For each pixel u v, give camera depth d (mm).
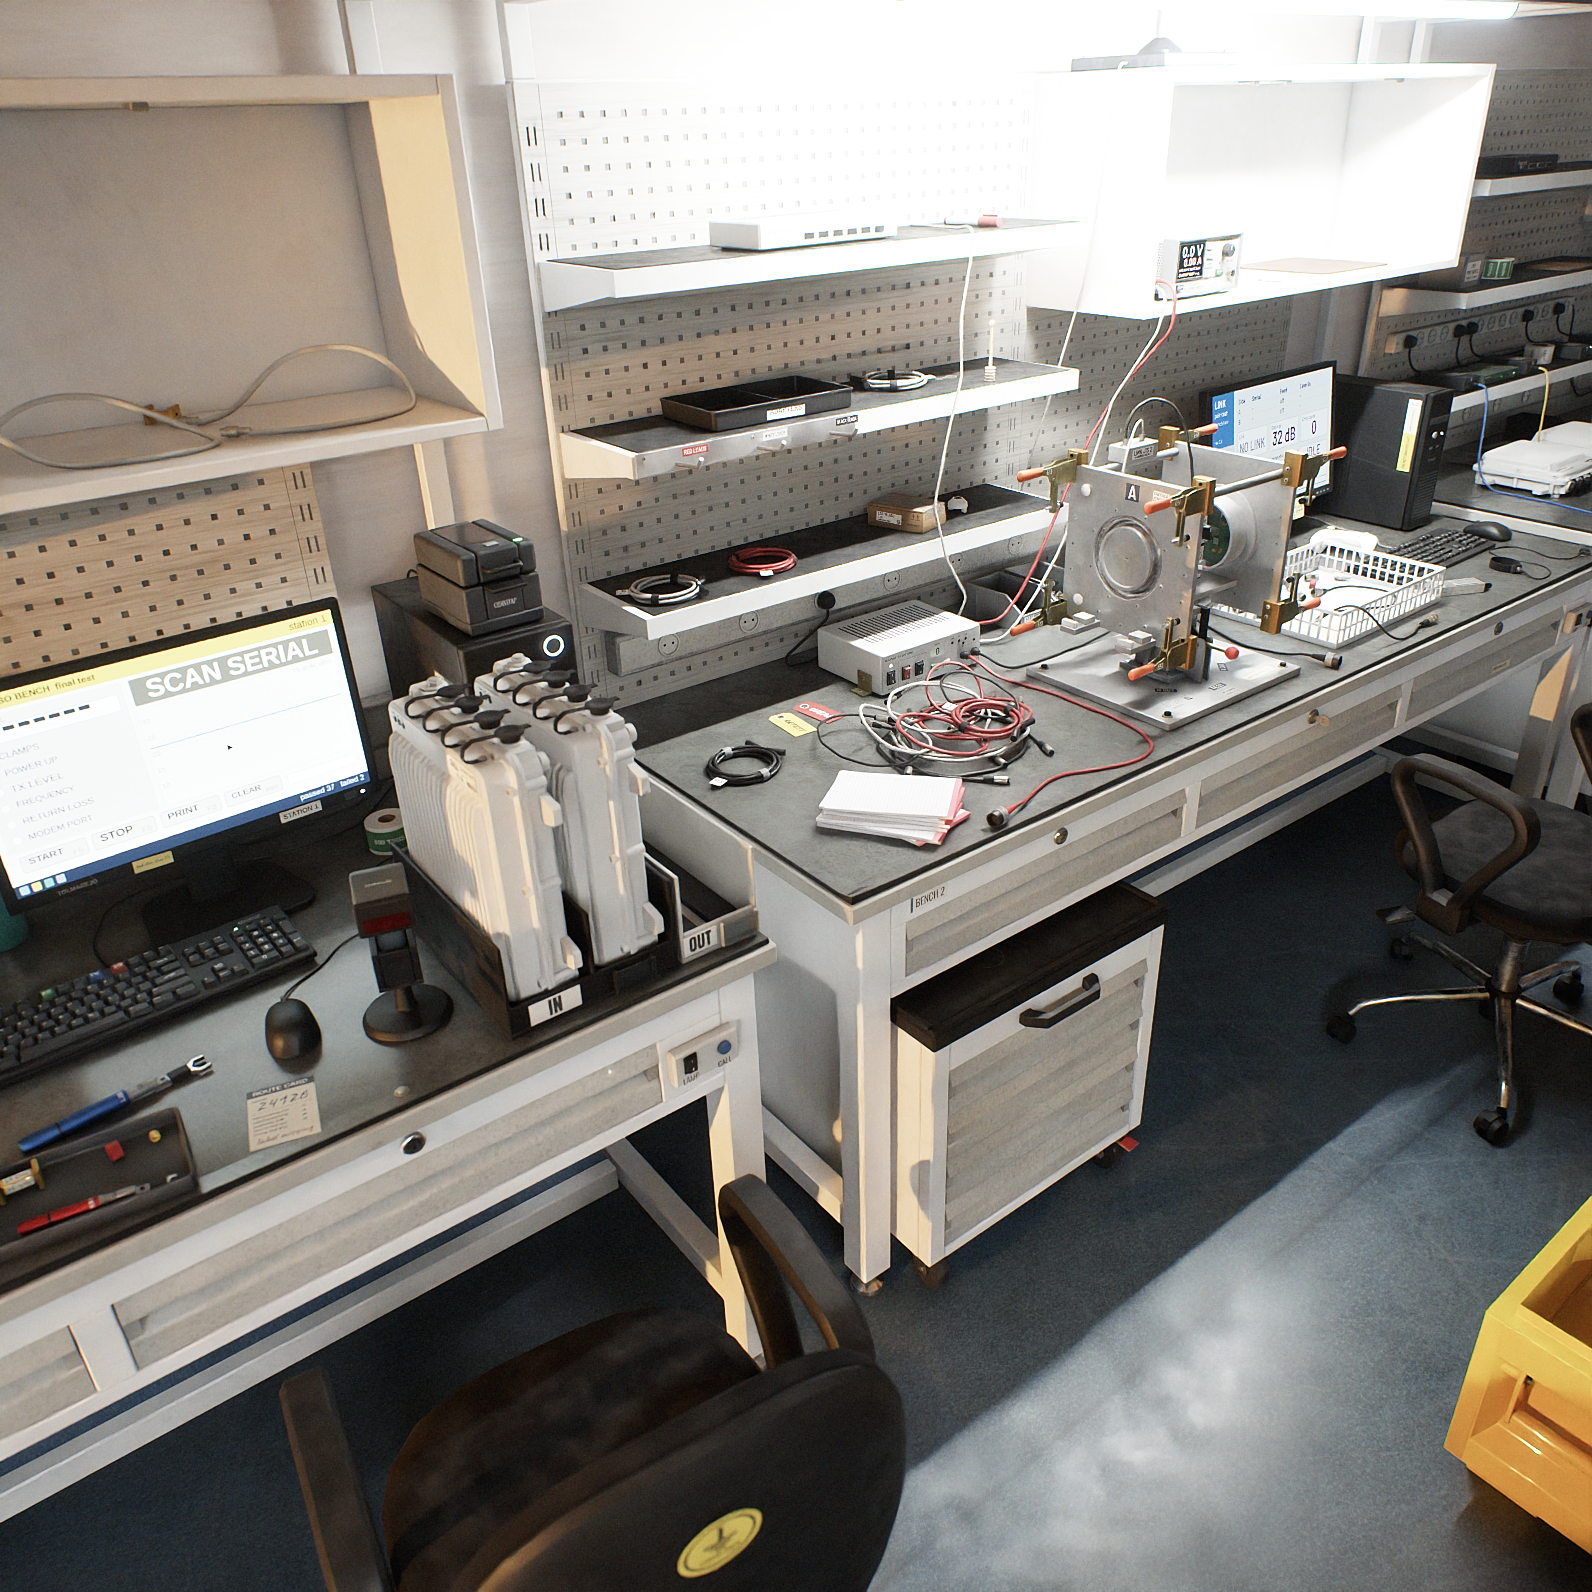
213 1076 1513
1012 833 1980
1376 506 3298
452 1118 1519
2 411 1680
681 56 2115
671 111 2076
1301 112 3054
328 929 1785
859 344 2474
